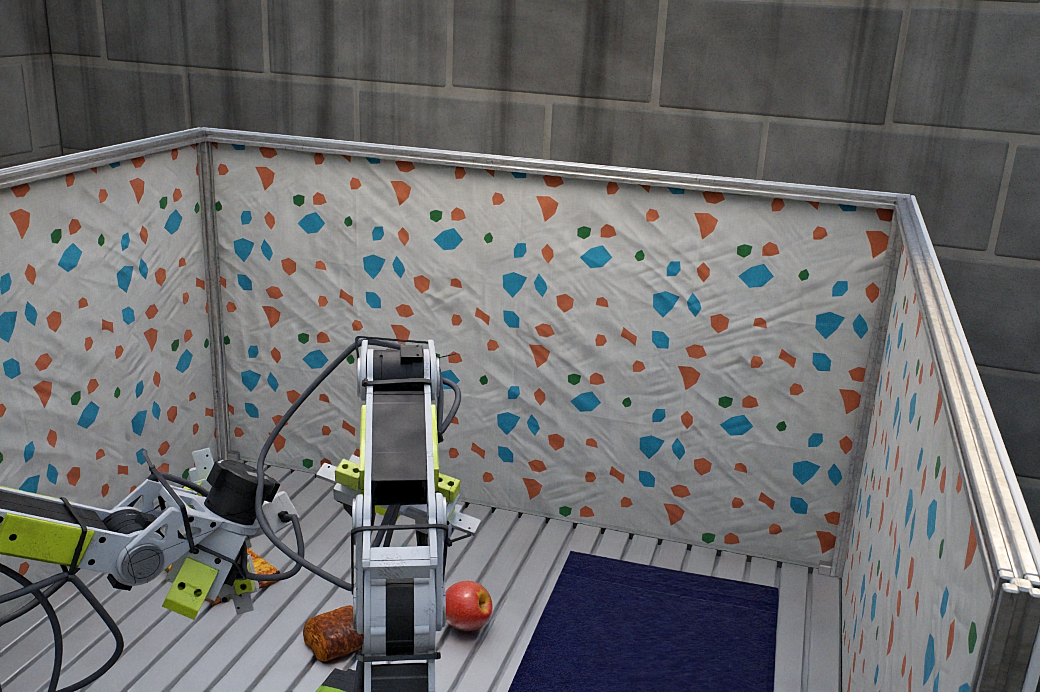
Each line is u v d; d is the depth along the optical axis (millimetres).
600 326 1690
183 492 1080
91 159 1499
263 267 1842
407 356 1009
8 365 1422
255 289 1862
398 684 900
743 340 1627
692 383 1676
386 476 919
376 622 881
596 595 1607
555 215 1650
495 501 1862
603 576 1660
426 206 1710
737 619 1564
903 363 1258
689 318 1641
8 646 1434
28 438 1481
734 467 1704
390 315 1799
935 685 750
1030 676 515
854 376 1594
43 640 1447
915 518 970
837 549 1677
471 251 1713
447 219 1707
